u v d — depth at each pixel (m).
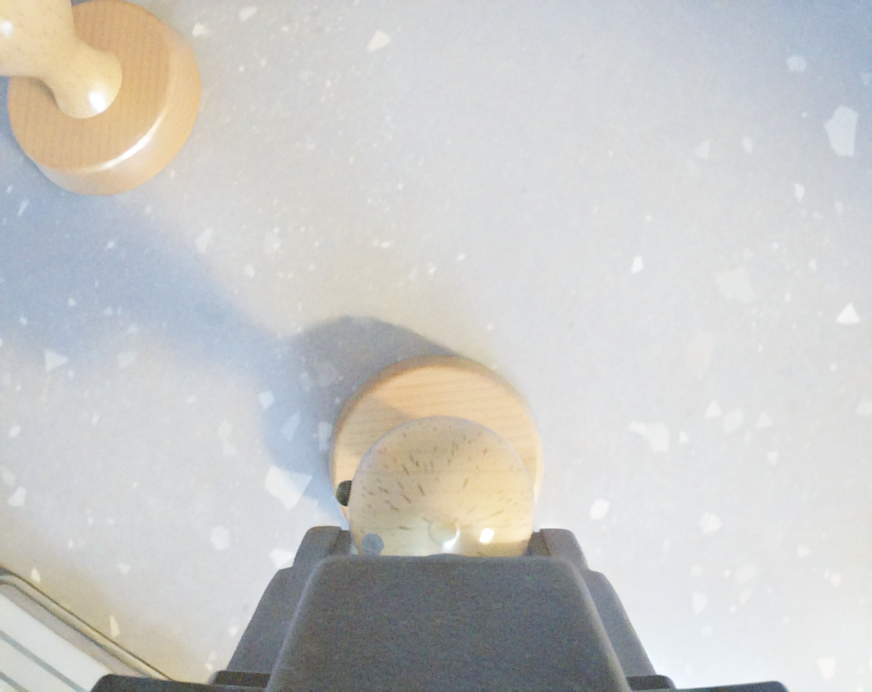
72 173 0.183
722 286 0.196
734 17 0.199
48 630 0.179
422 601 0.056
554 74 0.198
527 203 0.197
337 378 0.196
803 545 0.193
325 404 0.196
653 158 0.197
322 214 0.197
